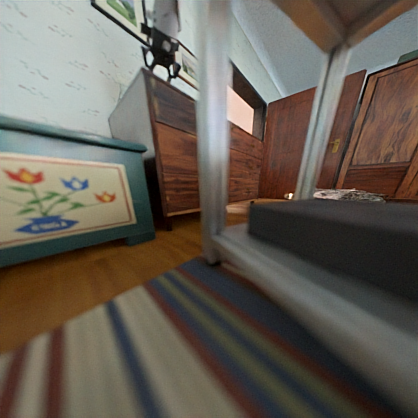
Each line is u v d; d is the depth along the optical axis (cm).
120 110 52.8
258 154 97.5
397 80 120.8
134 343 16.2
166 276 28.3
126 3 61.2
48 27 49.0
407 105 120.7
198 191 62.1
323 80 34.0
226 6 17.7
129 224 41.3
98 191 34.0
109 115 66.5
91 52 57.7
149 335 17.1
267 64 154.3
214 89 20.0
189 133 52.2
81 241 33.8
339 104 134.7
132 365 14.2
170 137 46.6
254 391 12.4
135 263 33.7
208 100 20.0
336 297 11.7
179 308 20.8
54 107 53.9
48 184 27.8
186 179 55.6
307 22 26.5
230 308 20.8
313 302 12.0
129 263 33.7
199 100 22.1
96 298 23.2
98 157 32.6
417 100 117.0
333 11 26.3
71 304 22.0
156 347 15.8
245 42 123.6
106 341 16.4
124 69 66.7
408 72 116.4
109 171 34.7
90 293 24.3
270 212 21.0
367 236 12.1
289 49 138.5
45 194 27.8
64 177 29.2
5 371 13.8
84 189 32.0
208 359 14.7
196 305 21.4
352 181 156.0
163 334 17.2
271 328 17.9
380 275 11.8
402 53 142.9
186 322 18.7
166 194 50.4
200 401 11.8
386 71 123.2
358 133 143.6
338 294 12.0
